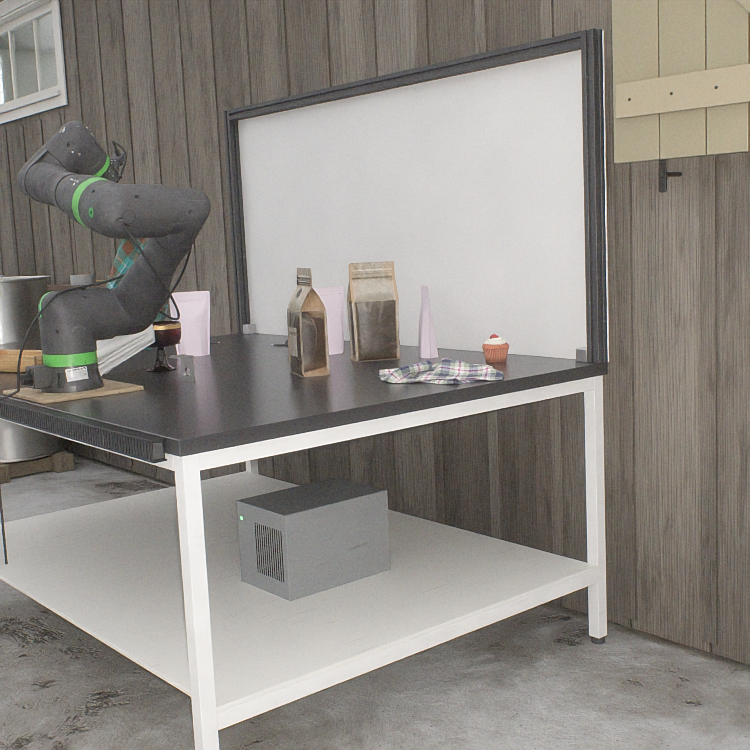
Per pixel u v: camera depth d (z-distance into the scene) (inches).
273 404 92.58
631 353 111.13
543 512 124.00
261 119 153.86
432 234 128.65
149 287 103.95
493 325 122.51
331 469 155.78
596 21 109.78
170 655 93.32
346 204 140.92
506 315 120.72
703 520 106.77
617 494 115.20
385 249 135.83
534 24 116.16
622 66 102.76
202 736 81.84
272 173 153.36
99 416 90.47
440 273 128.39
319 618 100.62
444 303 128.48
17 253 239.37
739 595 104.91
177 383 109.10
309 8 146.53
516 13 117.95
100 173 108.73
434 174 127.09
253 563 110.26
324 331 109.72
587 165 107.33
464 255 124.81
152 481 201.30
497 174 119.15
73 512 144.90
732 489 104.07
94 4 195.27
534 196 115.31
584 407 117.29
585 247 108.76
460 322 126.72
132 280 104.22
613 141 109.96
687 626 110.19
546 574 110.21
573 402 118.42
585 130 106.96
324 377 108.46
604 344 109.67
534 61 113.01
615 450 114.67
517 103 115.58
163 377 114.43
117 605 106.85
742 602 104.75
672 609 111.40
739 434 102.72
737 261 100.63
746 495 102.94
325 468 156.93
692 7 96.75
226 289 171.76
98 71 197.30
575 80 109.11
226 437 80.72
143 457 80.40
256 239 158.70
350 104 137.74
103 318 104.87
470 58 118.06
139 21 183.65
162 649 94.78
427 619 99.07
